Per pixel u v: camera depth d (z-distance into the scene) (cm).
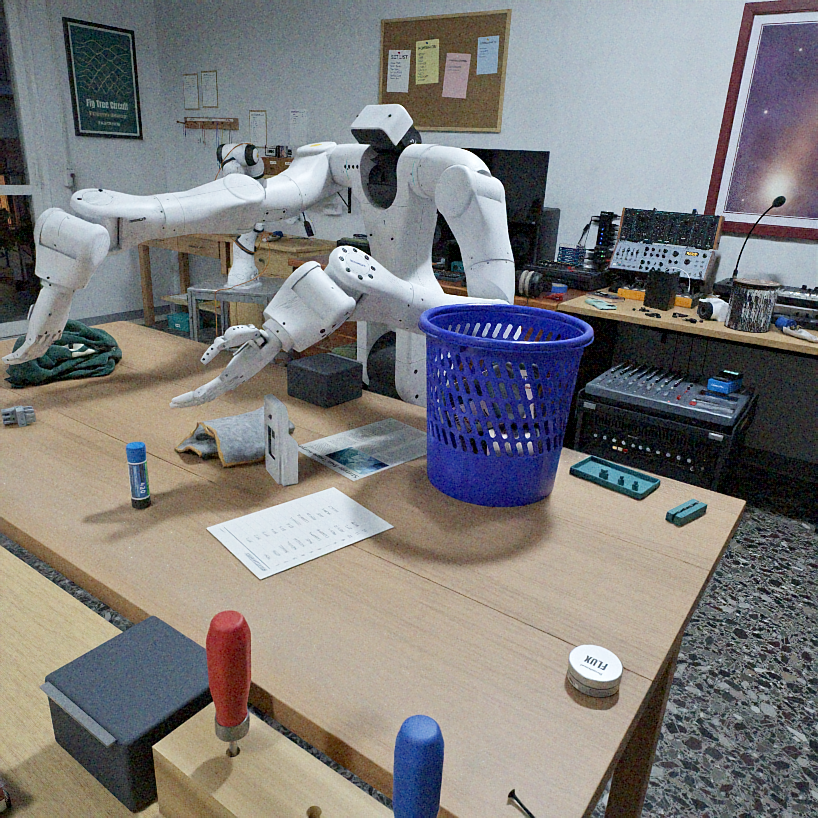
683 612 79.6
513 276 124.0
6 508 94.1
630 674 69.3
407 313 110.3
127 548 86.3
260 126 443.4
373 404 141.1
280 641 71.4
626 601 81.0
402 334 147.2
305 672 67.3
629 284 300.3
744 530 256.9
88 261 112.8
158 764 52.3
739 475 302.5
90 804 54.9
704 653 189.7
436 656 70.4
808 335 232.1
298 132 426.7
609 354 312.5
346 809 47.9
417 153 131.1
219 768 50.6
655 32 296.3
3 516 92.1
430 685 66.5
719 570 230.0
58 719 58.3
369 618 75.7
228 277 355.8
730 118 286.4
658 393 243.2
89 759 56.4
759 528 258.9
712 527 99.1
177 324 494.7
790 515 270.2
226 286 354.7
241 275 354.5
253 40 428.8
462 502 102.5
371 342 159.3
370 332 158.1
